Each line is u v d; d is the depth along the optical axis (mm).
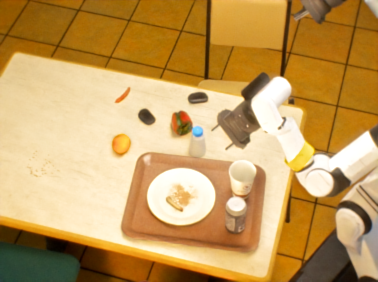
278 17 3257
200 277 3306
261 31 3305
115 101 2919
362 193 2671
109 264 3350
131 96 2952
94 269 3334
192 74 4117
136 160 2746
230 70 4134
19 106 2920
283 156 2756
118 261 3359
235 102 2930
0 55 4216
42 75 3028
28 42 4284
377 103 3972
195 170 2711
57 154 2765
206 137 2816
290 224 3483
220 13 3275
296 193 3597
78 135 2824
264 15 3258
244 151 2772
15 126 2854
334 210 3533
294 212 3527
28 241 3428
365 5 4483
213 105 2920
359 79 4086
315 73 4117
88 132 2833
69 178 2694
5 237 3442
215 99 2940
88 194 2648
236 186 2568
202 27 4361
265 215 2589
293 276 3094
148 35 4318
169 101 2934
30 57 3096
